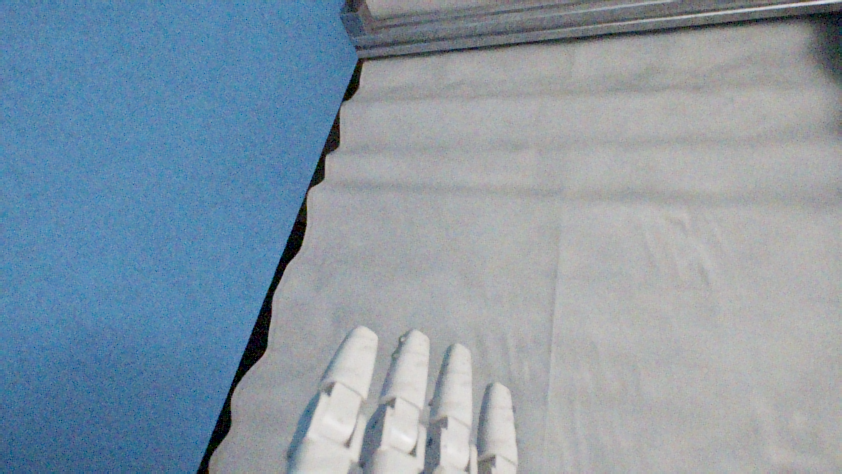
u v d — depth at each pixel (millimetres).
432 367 445
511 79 619
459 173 556
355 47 685
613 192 479
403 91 663
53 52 290
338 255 552
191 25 392
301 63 553
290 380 477
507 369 416
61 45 294
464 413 131
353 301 492
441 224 515
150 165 363
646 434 362
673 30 559
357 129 646
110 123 329
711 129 476
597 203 459
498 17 583
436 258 504
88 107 313
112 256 338
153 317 376
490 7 599
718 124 476
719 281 398
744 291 387
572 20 556
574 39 603
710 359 361
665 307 392
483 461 132
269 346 526
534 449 375
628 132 505
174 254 392
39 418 297
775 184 434
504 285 449
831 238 385
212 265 435
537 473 365
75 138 307
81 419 324
